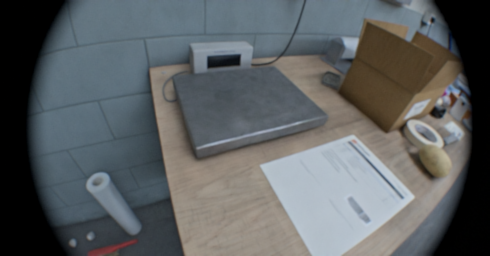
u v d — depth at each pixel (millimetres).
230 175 380
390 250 302
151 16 549
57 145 662
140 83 671
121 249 961
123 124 745
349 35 950
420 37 632
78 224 999
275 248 293
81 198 895
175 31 609
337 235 317
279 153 439
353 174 420
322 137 498
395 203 375
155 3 530
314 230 320
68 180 788
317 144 477
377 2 875
